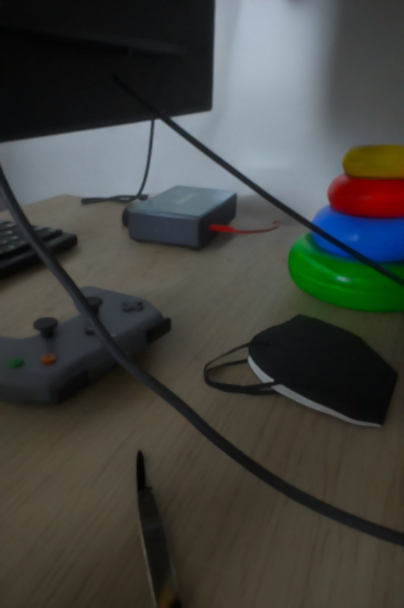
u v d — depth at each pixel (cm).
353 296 43.7
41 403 29.9
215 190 71.4
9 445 27.9
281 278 52.5
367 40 67.3
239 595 20.3
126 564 21.4
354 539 22.8
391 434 29.6
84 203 81.0
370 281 42.8
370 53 67.8
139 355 37.1
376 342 40.0
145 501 23.9
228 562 21.6
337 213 46.0
